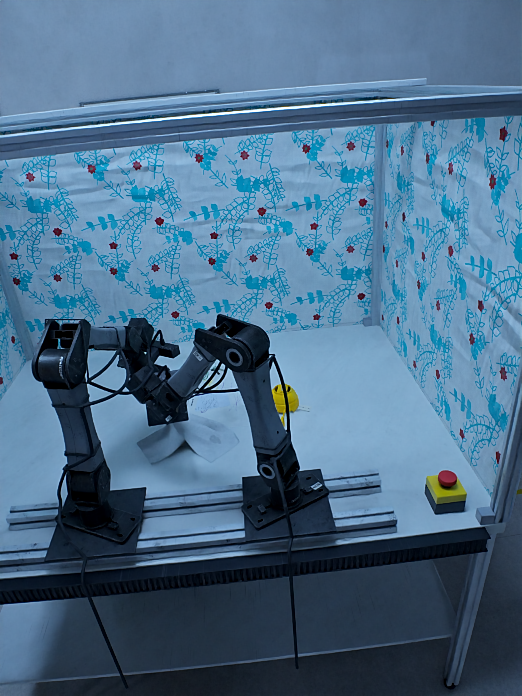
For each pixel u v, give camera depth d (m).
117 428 1.465
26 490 1.257
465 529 1.053
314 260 1.814
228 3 1.900
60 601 1.499
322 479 1.152
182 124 0.644
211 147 1.606
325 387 1.575
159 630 1.397
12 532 1.134
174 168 1.628
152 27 1.912
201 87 2.032
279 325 1.928
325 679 1.456
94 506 1.039
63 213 1.669
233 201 1.693
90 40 1.911
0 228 1.676
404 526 1.070
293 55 2.009
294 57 2.013
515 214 0.907
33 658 1.342
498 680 1.406
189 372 1.026
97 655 1.341
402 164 1.480
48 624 1.432
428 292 1.385
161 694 1.450
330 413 1.452
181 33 1.933
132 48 1.940
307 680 1.458
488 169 0.985
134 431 1.446
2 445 1.431
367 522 1.038
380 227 1.743
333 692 1.421
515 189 0.897
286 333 1.926
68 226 1.691
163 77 2.000
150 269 1.785
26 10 1.839
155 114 1.521
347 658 1.507
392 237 1.654
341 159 1.653
